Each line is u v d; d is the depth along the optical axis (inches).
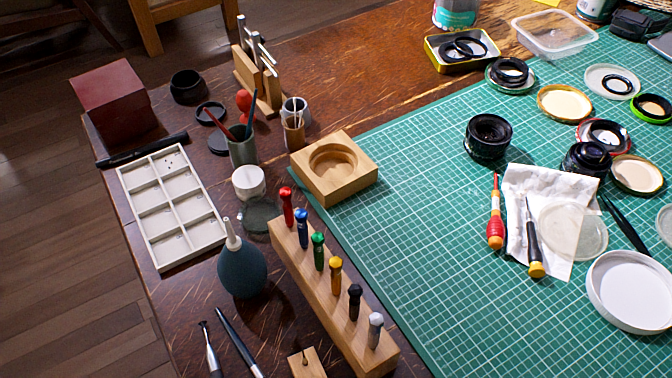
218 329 21.39
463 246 23.62
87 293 55.10
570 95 30.20
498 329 20.96
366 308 19.51
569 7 36.74
